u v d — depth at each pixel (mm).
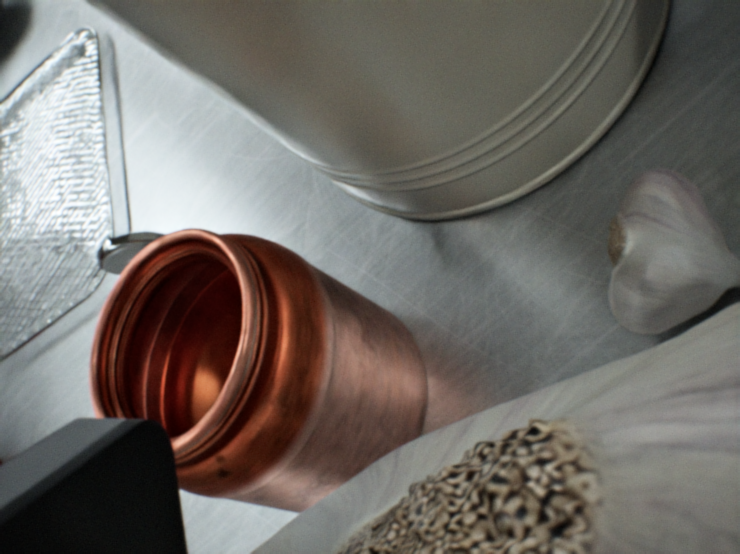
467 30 343
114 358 399
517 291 431
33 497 55
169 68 660
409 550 53
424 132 390
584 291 410
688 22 421
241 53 340
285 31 324
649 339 385
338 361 378
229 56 343
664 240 343
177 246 393
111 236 614
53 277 663
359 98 365
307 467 383
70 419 598
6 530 52
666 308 345
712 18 414
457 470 56
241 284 354
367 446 404
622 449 51
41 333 650
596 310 404
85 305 628
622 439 51
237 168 577
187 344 457
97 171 666
